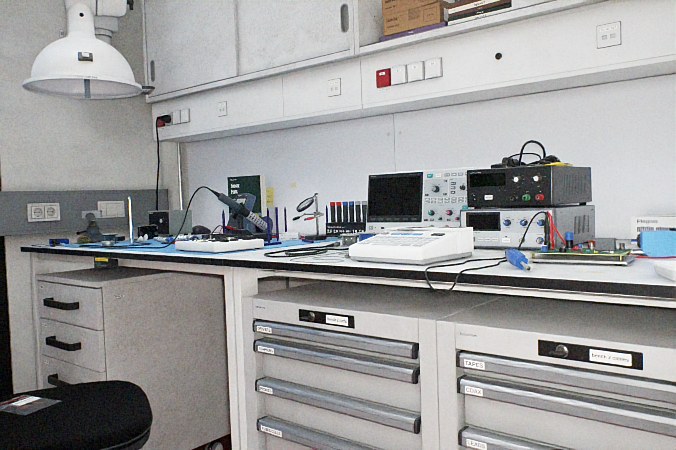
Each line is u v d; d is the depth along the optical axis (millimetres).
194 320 2279
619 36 1429
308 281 2440
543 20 1546
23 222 2582
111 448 1214
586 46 1481
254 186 2407
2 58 2583
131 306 2074
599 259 1116
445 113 1945
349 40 1918
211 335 2341
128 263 1861
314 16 2042
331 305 1339
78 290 2055
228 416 2406
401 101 1840
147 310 2123
